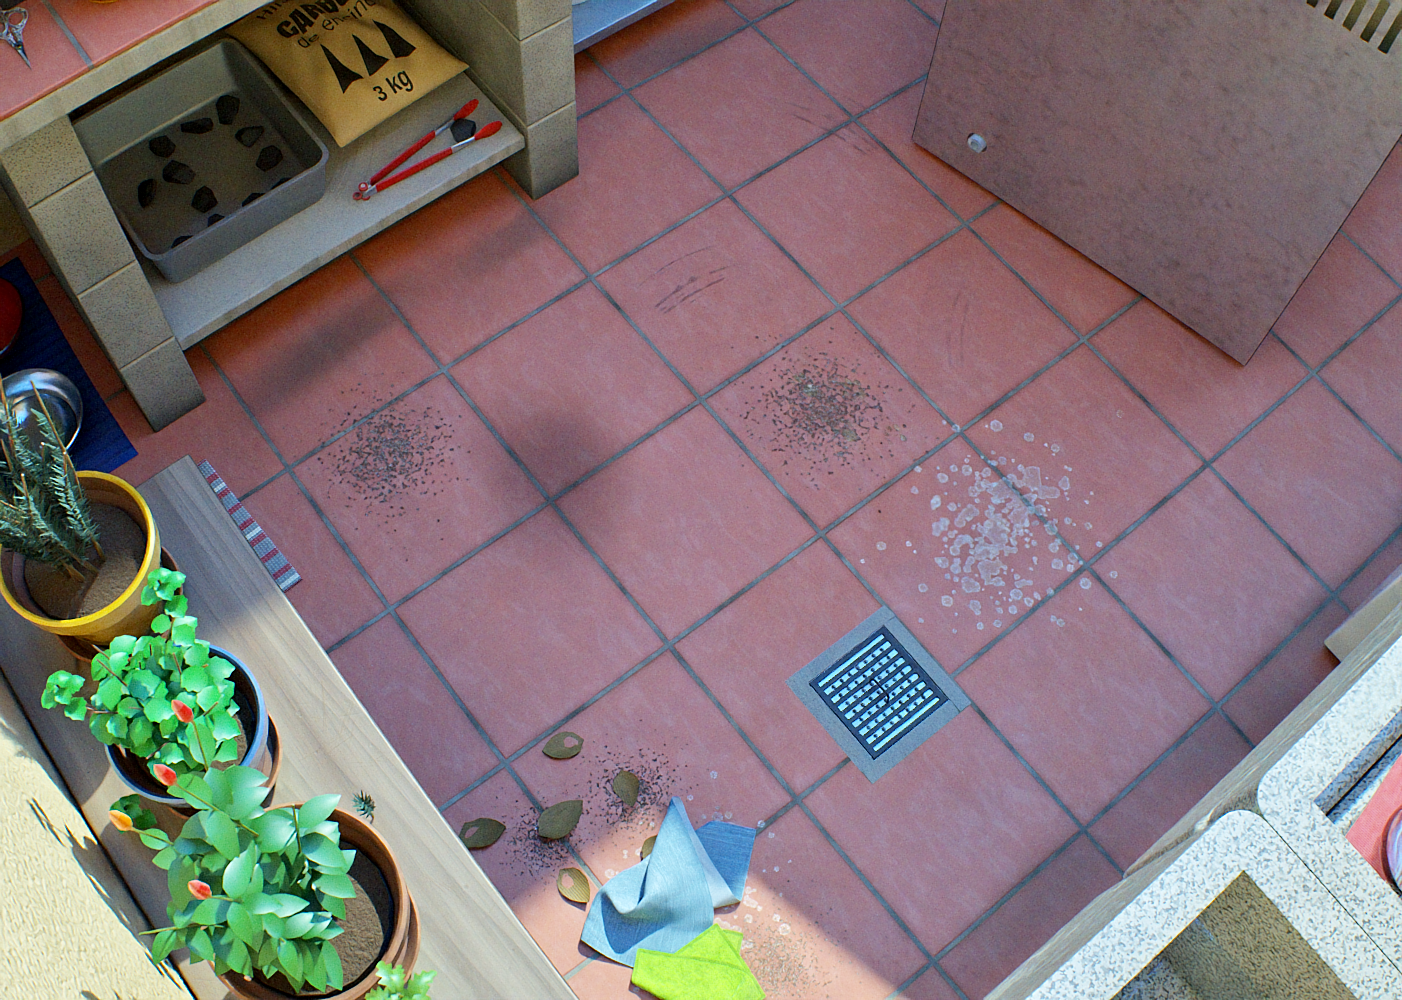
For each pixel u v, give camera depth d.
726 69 2.645
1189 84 2.032
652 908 1.926
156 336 2.081
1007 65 2.264
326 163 2.301
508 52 2.189
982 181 2.517
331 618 2.135
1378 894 1.112
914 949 1.956
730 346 2.375
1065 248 2.497
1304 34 1.825
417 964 1.353
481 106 2.365
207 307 2.170
